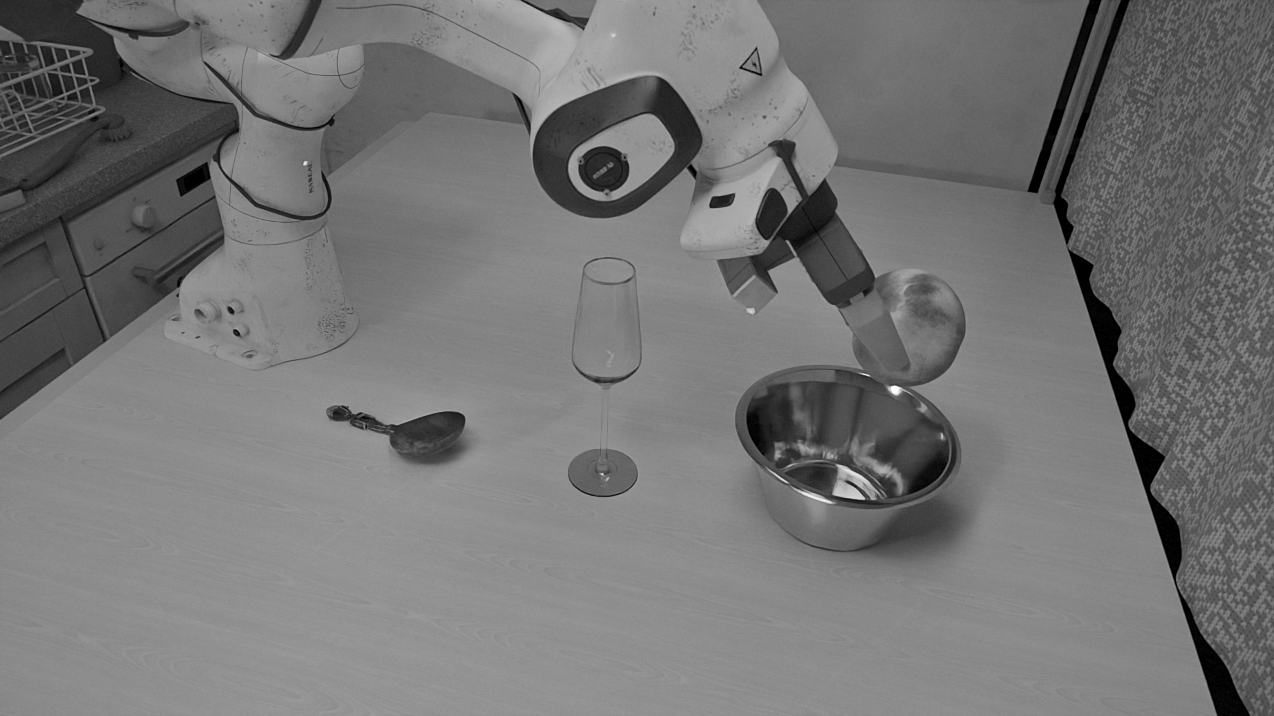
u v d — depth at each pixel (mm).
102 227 1469
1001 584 777
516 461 886
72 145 1418
